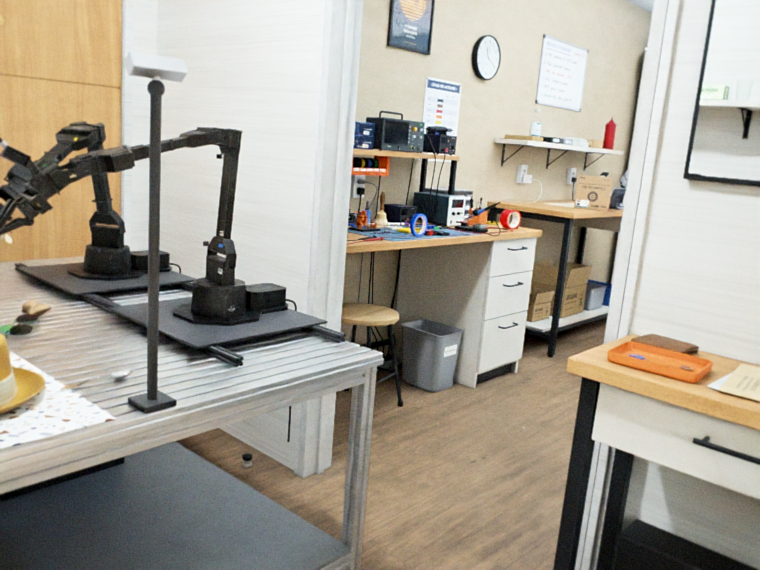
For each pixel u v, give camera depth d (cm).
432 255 358.4
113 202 281.3
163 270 211.9
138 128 283.0
